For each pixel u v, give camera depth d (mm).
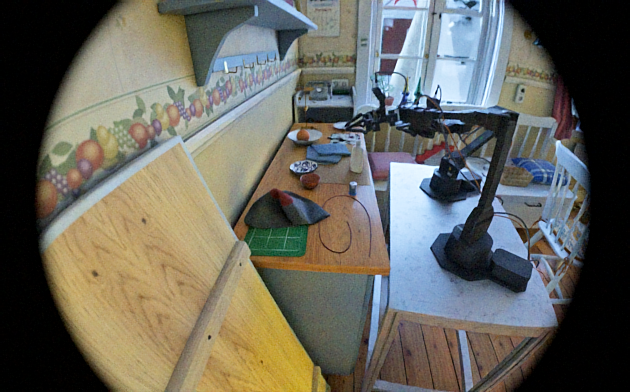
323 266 607
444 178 1002
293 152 1213
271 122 1179
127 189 307
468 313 580
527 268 617
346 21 1678
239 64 748
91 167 294
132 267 294
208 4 381
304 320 787
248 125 879
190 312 376
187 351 339
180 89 480
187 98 507
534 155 2047
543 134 1927
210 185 628
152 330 301
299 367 756
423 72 1863
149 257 323
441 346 1185
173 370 316
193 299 389
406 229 864
